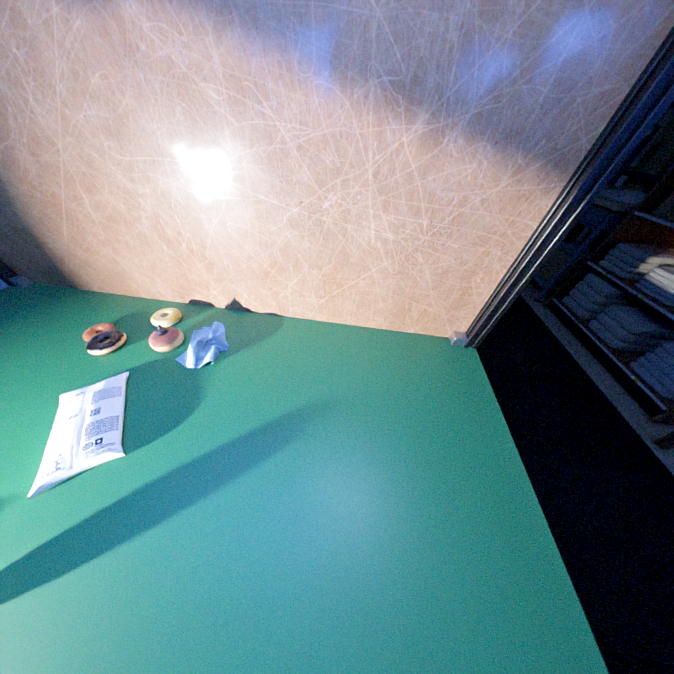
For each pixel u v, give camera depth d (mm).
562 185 407
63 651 286
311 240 570
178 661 282
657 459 1143
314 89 375
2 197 644
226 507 396
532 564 351
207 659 284
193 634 297
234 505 398
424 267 568
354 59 344
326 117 398
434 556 355
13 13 374
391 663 284
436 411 537
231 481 425
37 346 666
